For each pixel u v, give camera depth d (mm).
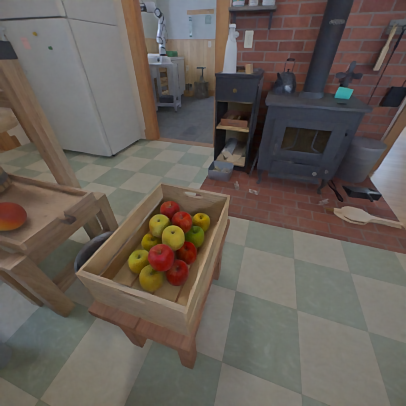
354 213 1415
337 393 695
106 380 719
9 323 867
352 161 1719
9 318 883
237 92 1528
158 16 3040
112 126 2087
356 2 1381
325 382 718
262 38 1653
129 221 625
